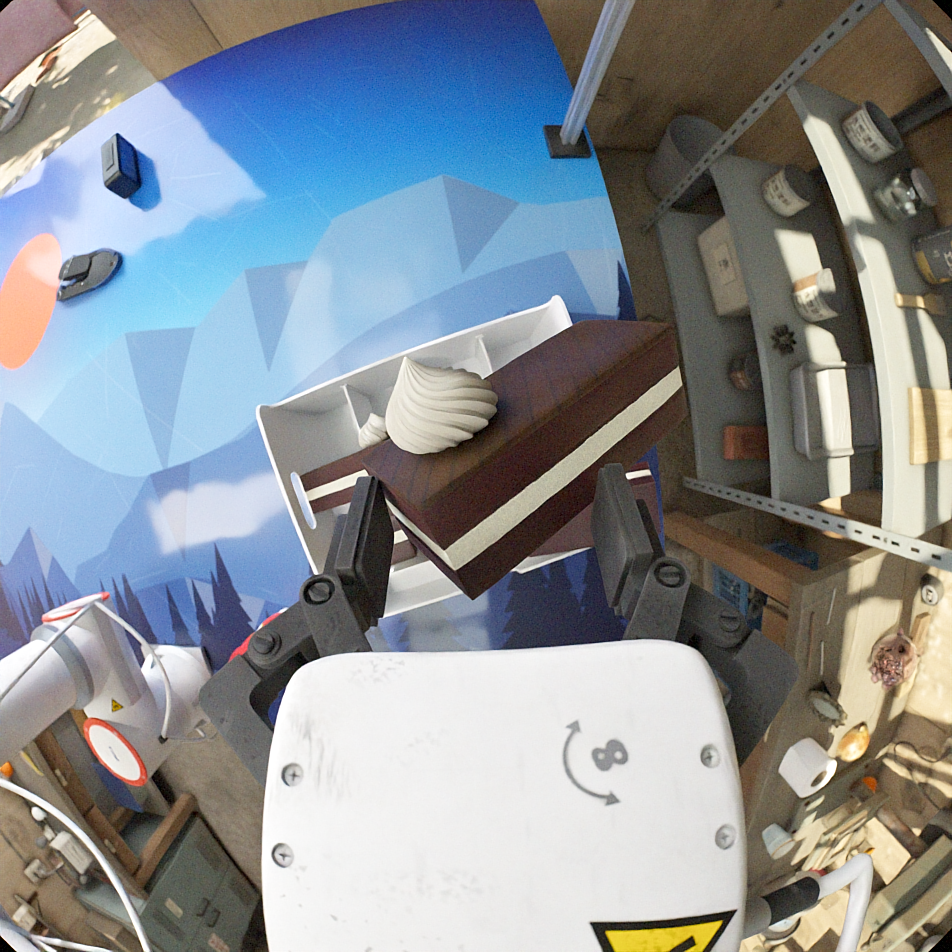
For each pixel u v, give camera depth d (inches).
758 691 3.44
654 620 3.95
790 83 16.62
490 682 3.34
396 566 17.70
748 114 22.89
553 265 20.97
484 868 2.11
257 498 22.01
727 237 39.12
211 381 21.29
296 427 18.21
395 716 3.12
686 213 45.78
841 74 18.88
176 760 58.99
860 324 32.62
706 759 2.62
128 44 14.48
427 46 19.07
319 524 17.43
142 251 20.24
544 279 21.05
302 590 4.49
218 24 17.51
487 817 2.41
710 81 31.18
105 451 21.55
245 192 20.10
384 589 5.63
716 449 49.02
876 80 15.20
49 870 24.43
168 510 22.00
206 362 21.17
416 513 4.90
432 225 20.65
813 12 14.16
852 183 17.47
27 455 21.40
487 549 5.37
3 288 19.74
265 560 22.37
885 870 18.58
